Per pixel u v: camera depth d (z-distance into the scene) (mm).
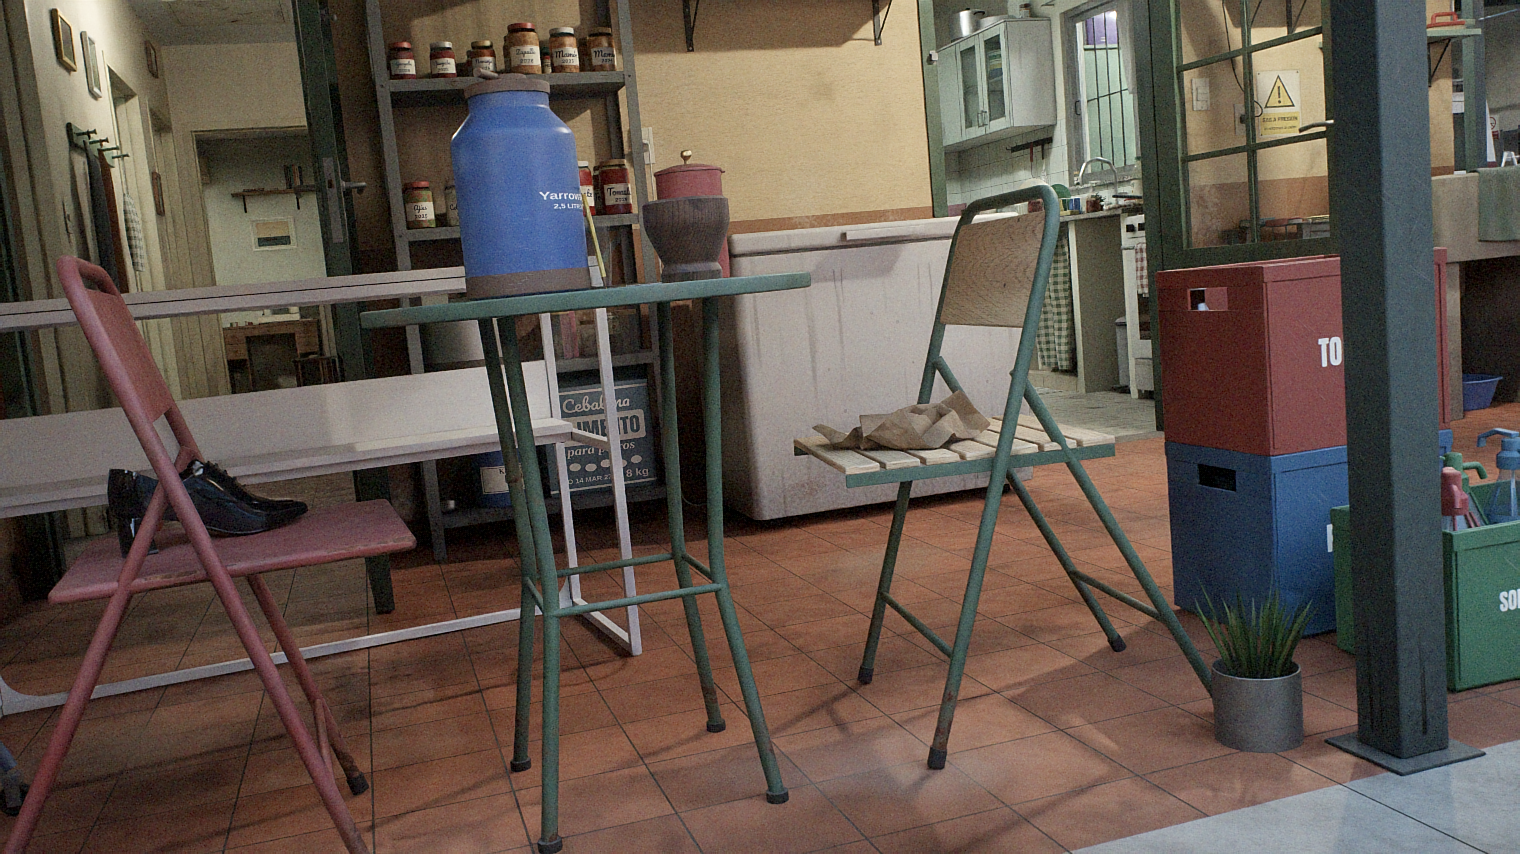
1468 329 4919
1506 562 1898
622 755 1965
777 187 4196
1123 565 2856
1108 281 6404
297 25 3600
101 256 5070
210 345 8459
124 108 6902
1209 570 2357
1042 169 7692
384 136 3515
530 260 1532
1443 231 4353
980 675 2187
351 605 3175
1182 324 2343
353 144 3788
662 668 2400
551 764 1646
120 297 1730
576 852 1635
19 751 2261
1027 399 1793
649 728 2076
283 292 2199
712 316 1671
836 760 1864
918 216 4356
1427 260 1612
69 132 5034
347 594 3308
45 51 4822
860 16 4234
